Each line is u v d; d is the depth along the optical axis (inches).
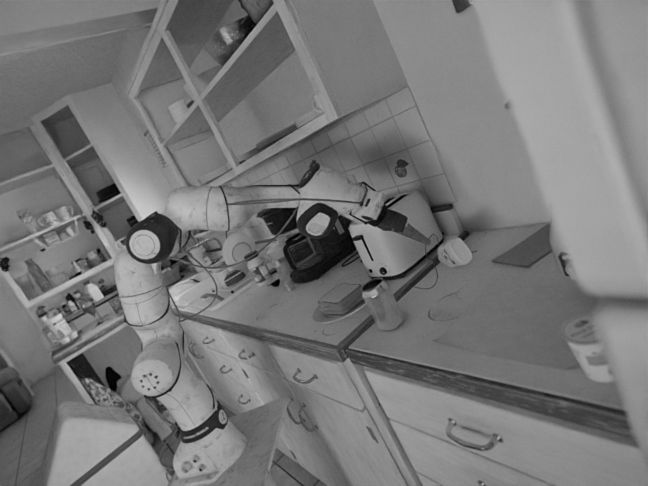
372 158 56.89
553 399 22.05
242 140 80.39
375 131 54.05
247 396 77.65
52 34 51.79
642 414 10.38
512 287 34.15
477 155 45.27
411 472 42.66
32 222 117.36
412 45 44.47
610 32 7.17
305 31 39.49
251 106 72.34
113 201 122.57
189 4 56.52
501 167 43.91
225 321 62.69
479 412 27.58
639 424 10.63
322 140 62.75
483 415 27.42
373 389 40.87
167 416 119.22
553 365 24.16
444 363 29.09
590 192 6.82
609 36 7.20
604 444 21.17
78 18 51.98
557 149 6.85
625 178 6.84
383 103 50.85
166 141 77.35
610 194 6.62
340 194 37.08
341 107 41.16
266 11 44.85
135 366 37.80
